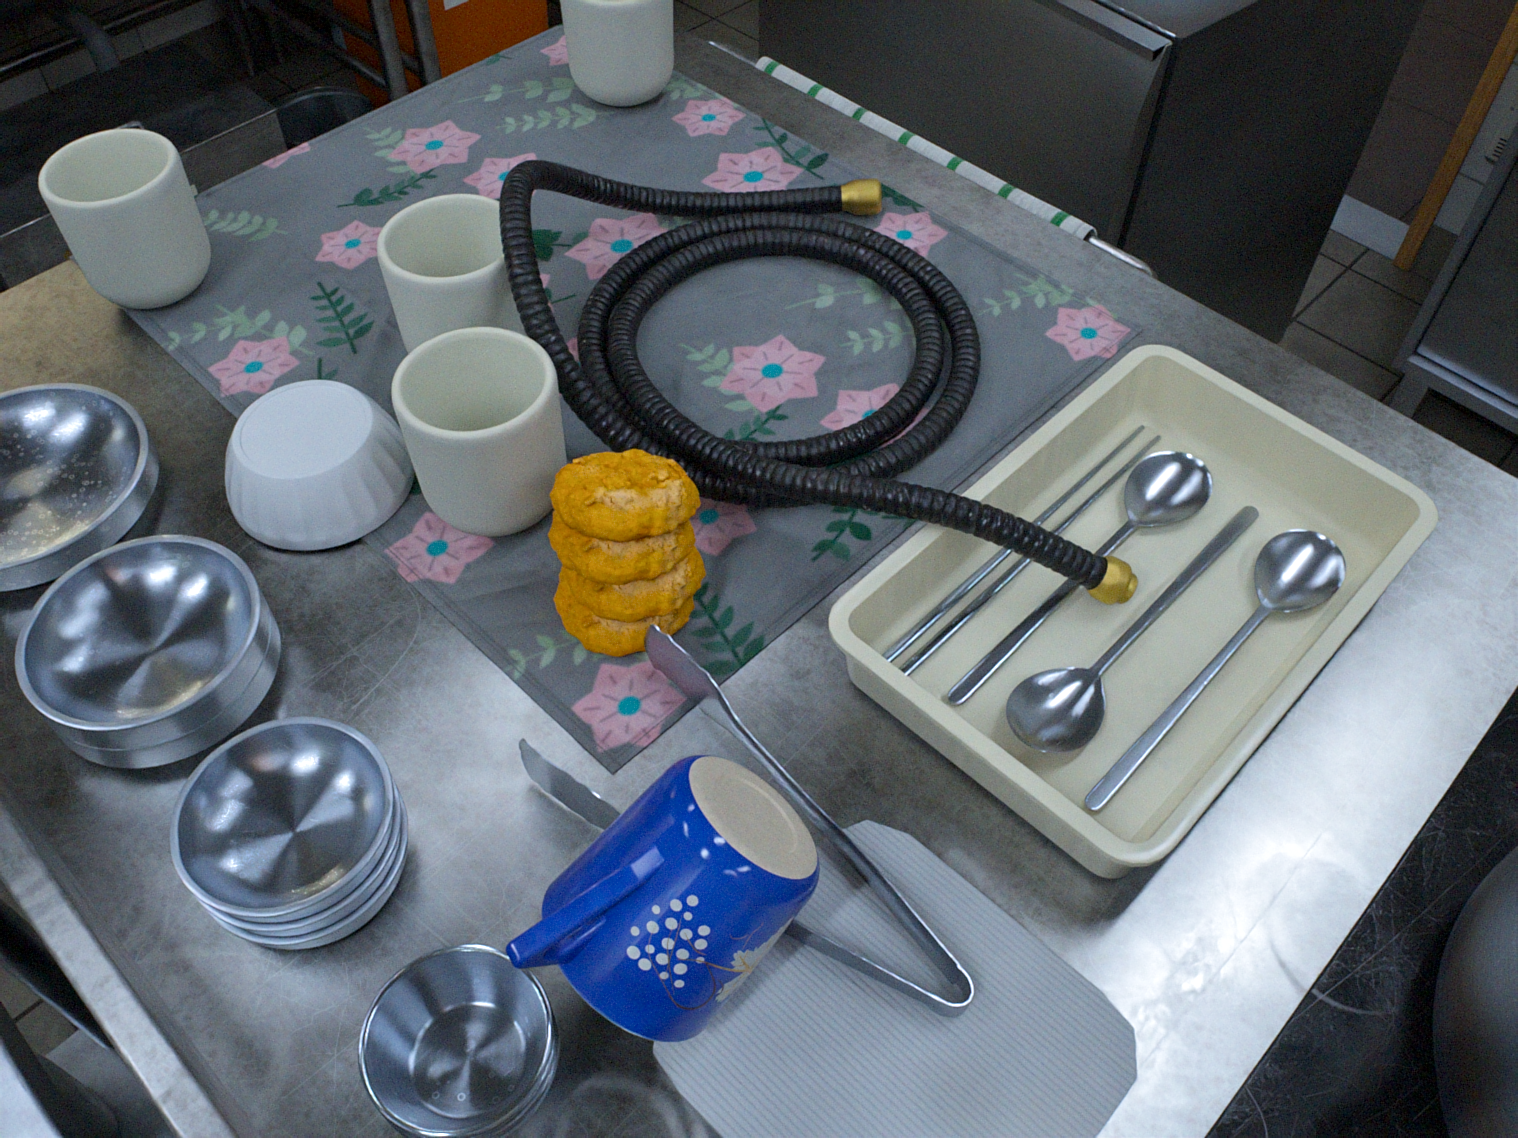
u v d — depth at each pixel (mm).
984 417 716
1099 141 1303
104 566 595
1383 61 1572
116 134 734
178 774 566
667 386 728
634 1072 487
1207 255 1575
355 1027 496
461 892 533
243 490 633
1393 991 506
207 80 2002
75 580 587
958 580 638
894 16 1439
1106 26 1221
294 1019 498
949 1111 475
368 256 801
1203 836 554
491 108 911
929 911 526
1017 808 550
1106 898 535
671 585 587
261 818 517
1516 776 569
